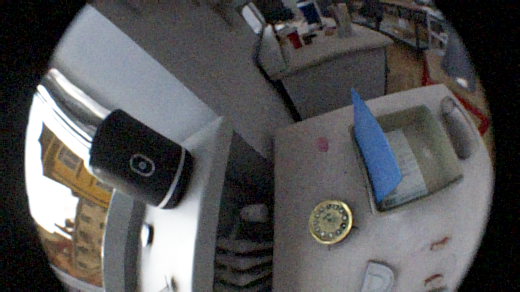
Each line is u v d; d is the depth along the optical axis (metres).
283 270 0.214
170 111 0.229
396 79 0.911
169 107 0.220
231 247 0.301
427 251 0.076
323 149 0.291
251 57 0.510
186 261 0.122
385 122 0.197
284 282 0.199
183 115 0.241
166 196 0.161
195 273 0.112
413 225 0.120
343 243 0.185
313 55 0.478
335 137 0.288
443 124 0.116
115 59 0.103
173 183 0.165
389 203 0.163
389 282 0.093
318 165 0.283
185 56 0.189
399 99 0.215
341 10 0.301
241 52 0.428
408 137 0.177
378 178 0.134
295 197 0.279
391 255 0.123
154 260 0.162
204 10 0.262
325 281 0.164
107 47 0.075
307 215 0.247
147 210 0.275
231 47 0.365
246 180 0.515
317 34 0.596
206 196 0.164
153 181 0.144
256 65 0.535
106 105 0.179
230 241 0.313
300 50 0.570
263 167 0.418
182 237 0.145
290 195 0.287
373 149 0.134
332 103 0.689
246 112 0.344
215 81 0.258
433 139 0.129
